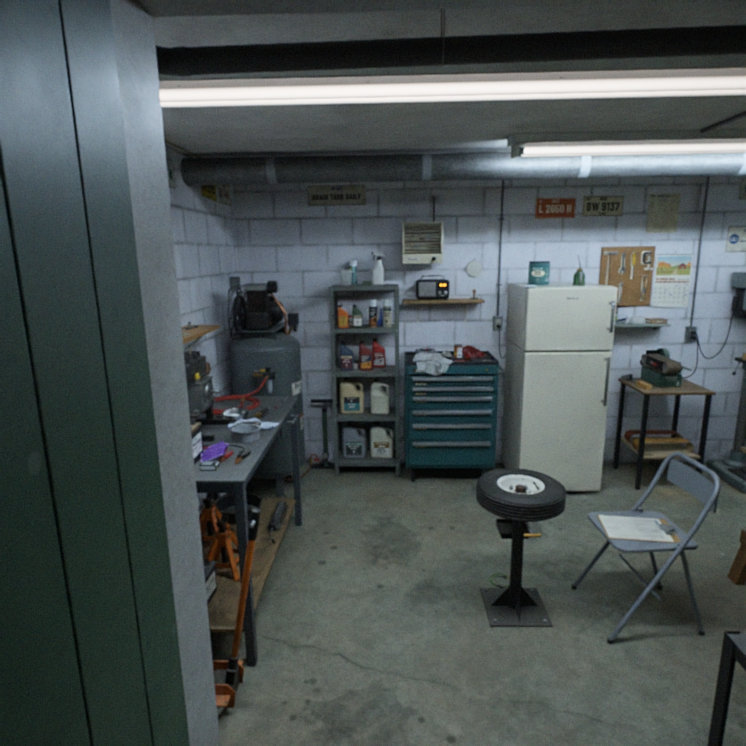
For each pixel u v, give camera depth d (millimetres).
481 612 2683
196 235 3356
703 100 2141
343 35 1457
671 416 4451
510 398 4174
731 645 1232
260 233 4219
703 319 4269
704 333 4293
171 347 670
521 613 2659
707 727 2021
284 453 3833
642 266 4168
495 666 2332
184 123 2403
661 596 2788
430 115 2320
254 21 1363
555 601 2759
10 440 289
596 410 3789
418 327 4347
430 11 1319
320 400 4389
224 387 3901
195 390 2604
